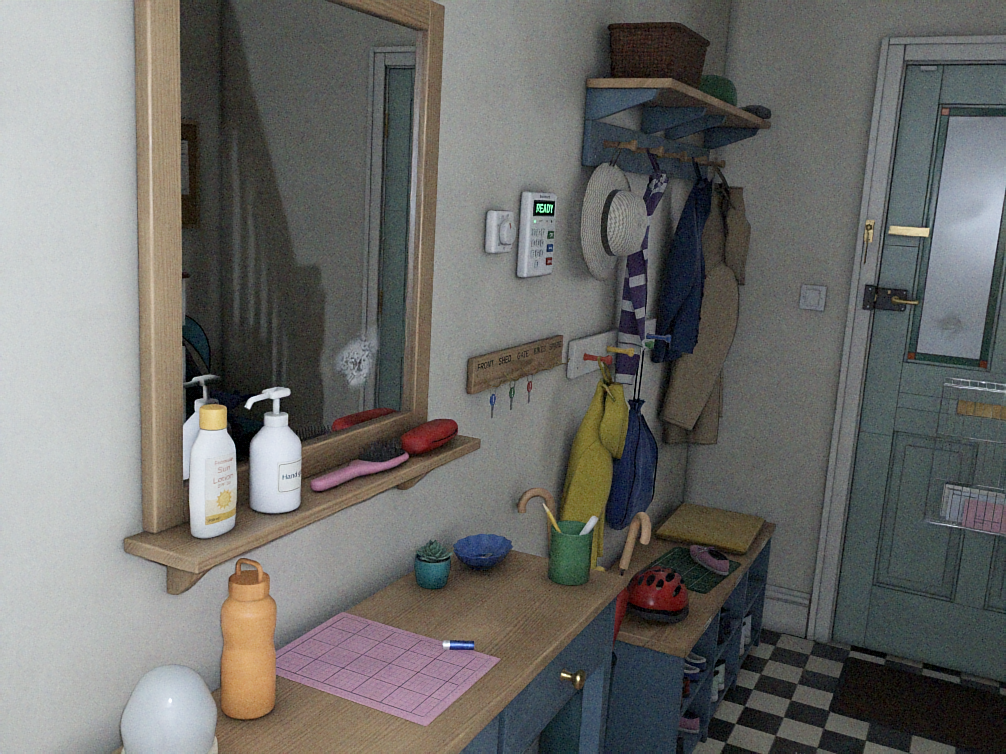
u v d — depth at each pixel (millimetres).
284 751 1207
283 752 1205
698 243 2963
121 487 1179
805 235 3332
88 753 1190
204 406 1196
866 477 3357
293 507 1315
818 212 3302
